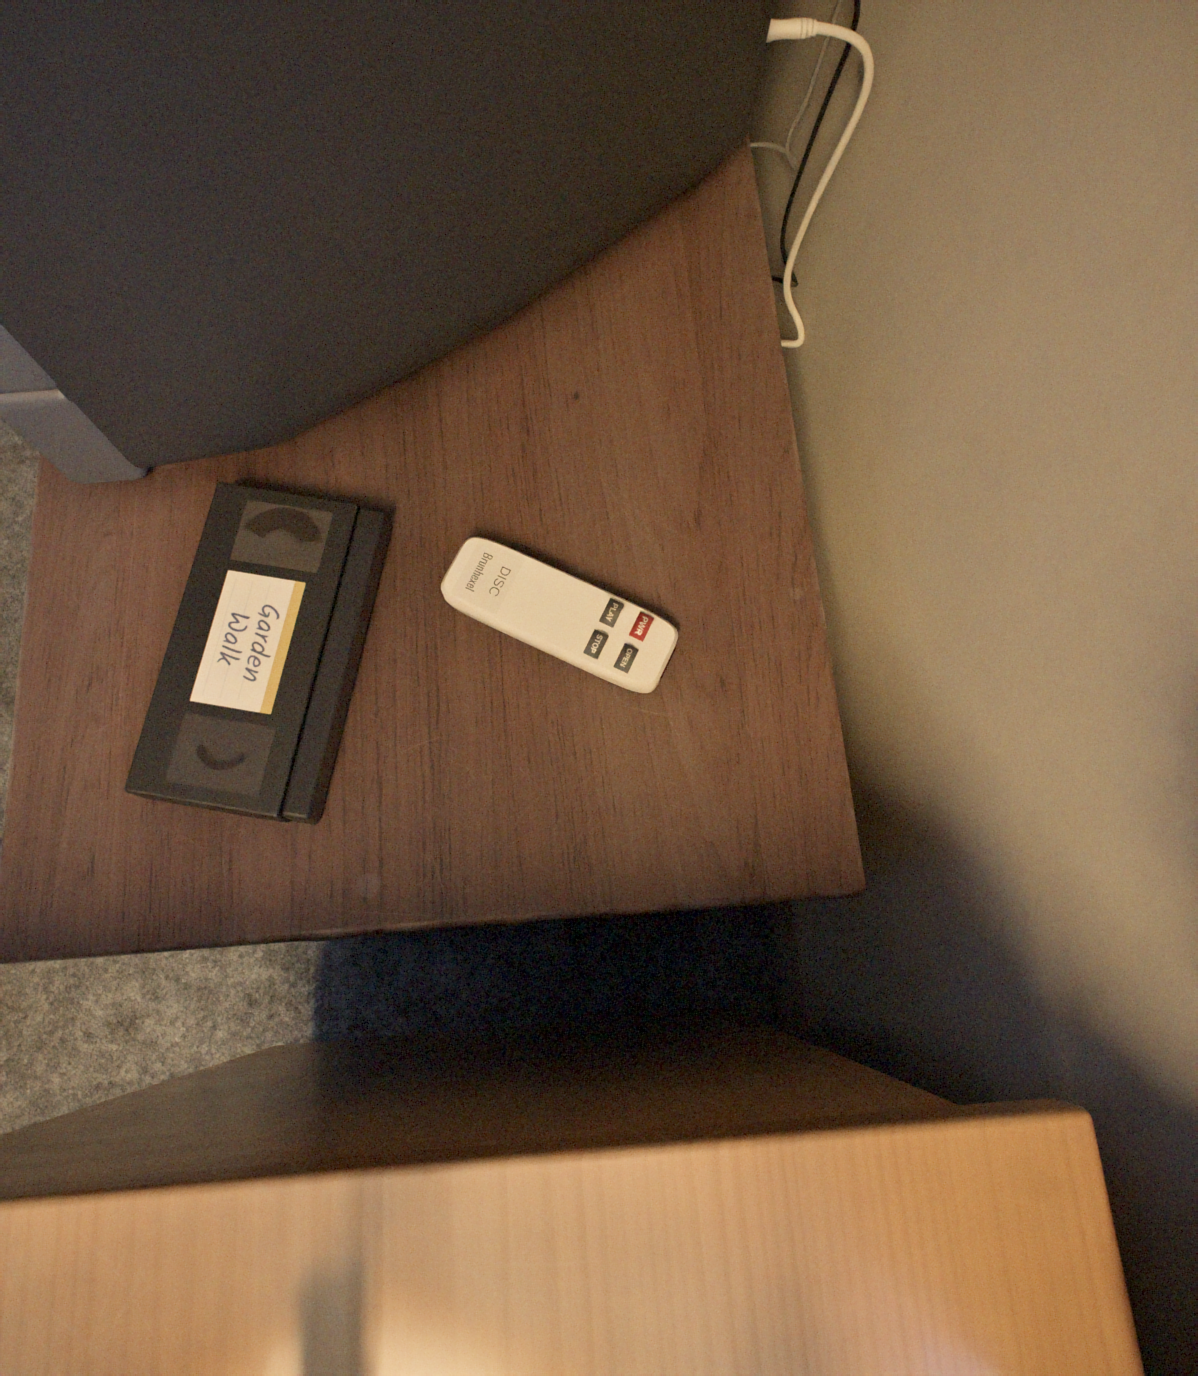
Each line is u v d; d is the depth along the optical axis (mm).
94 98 326
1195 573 335
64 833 510
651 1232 292
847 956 807
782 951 1008
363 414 581
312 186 400
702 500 565
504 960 1067
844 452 717
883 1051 728
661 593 548
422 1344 284
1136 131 350
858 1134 300
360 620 523
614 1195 295
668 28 449
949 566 543
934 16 510
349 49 354
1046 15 403
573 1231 292
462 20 367
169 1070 1035
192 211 383
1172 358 339
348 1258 290
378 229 438
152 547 556
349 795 515
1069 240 398
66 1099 1027
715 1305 286
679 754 522
